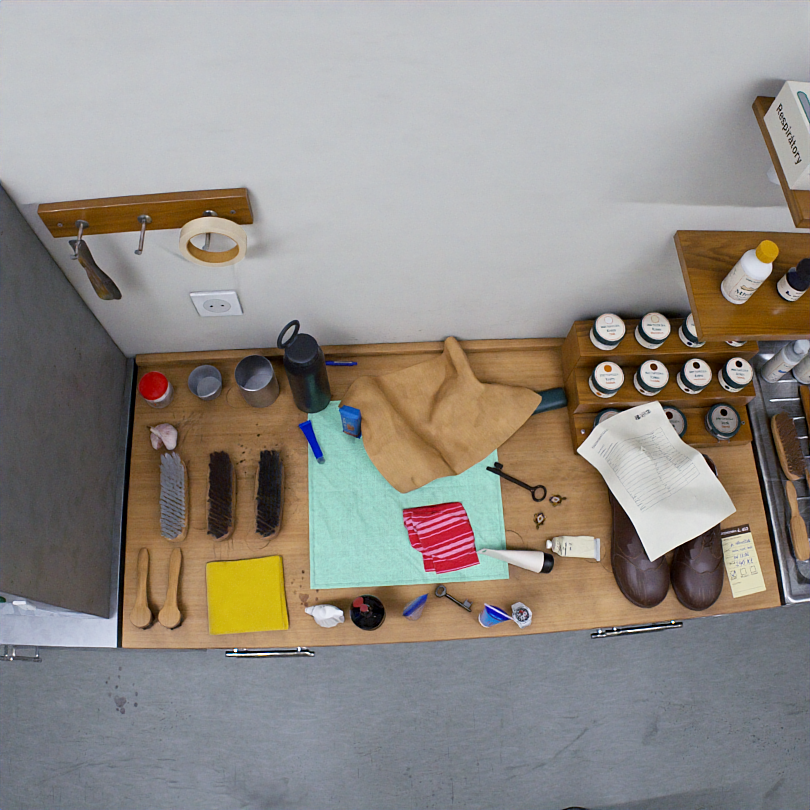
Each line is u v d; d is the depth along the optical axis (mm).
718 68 823
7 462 940
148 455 1415
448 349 1471
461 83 843
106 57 752
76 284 1204
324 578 1340
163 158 928
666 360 1420
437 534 1363
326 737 2021
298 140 921
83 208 982
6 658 1668
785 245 1162
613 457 1372
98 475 1292
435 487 1414
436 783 1983
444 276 1273
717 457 1460
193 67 784
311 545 1362
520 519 1398
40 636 1270
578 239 1182
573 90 860
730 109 892
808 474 1446
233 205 1012
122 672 2058
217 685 2061
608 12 744
